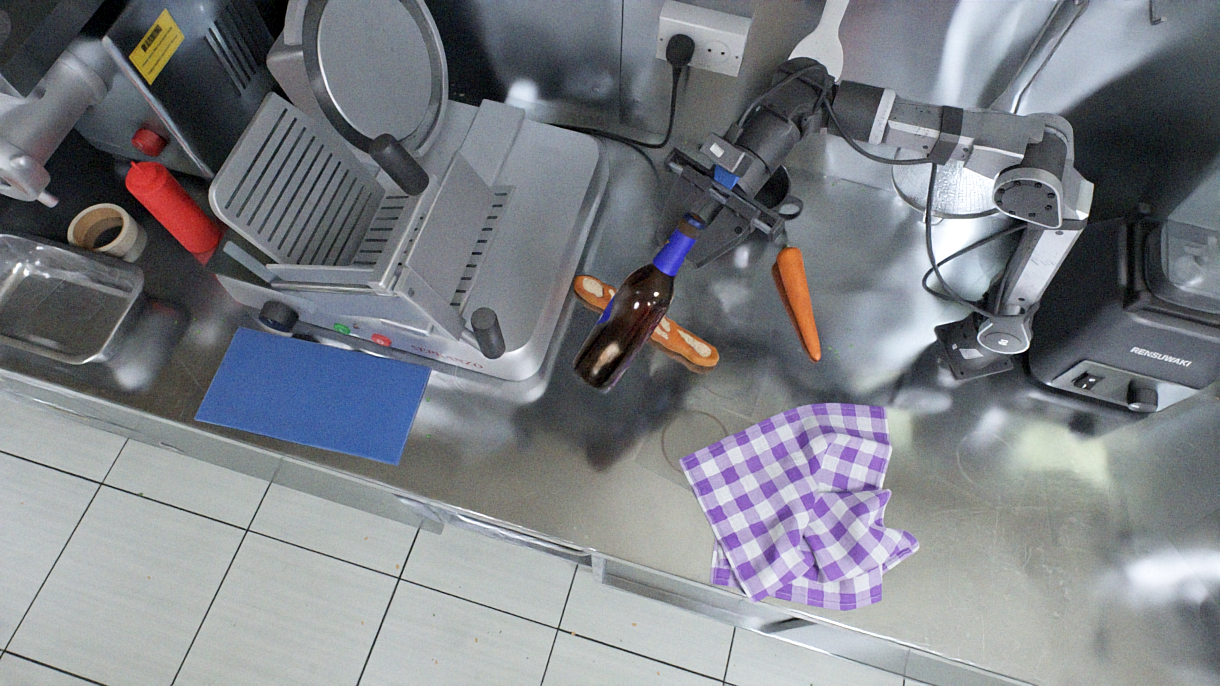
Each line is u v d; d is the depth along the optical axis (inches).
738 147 31.36
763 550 38.14
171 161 45.34
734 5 39.08
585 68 46.33
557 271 41.47
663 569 38.29
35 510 71.67
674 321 44.14
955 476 40.67
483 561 70.73
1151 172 41.01
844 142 45.63
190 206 42.46
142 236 45.66
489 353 34.16
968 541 39.23
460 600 69.24
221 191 32.81
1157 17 33.28
